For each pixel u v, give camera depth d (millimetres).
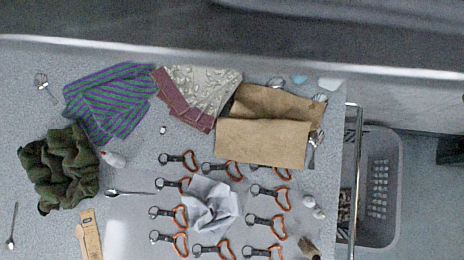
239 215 684
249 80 749
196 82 610
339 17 160
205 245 692
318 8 157
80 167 706
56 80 791
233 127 685
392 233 1266
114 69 780
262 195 700
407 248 1482
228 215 683
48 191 672
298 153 689
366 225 1465
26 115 782
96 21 178
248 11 171
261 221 686
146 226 710
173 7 175
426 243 1479
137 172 733
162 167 731
